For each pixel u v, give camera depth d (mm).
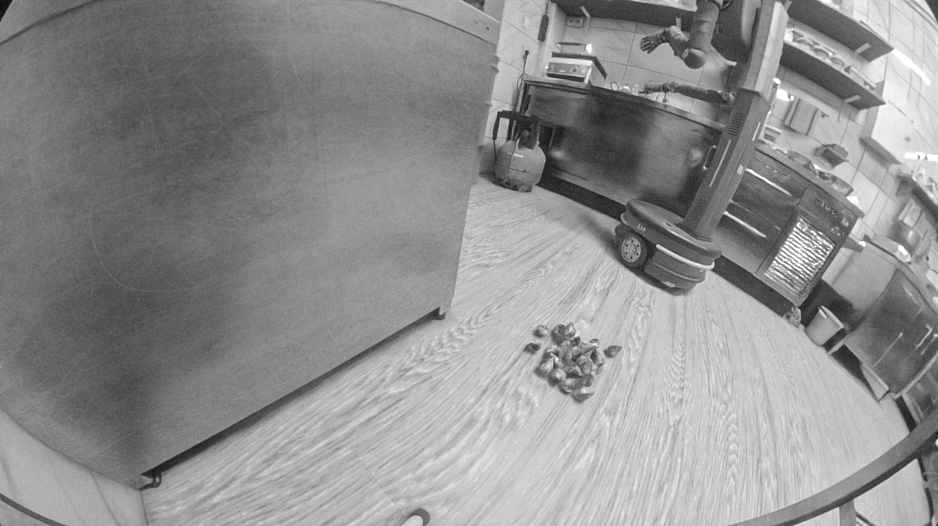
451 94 295
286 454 302
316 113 193
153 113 85
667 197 1288
